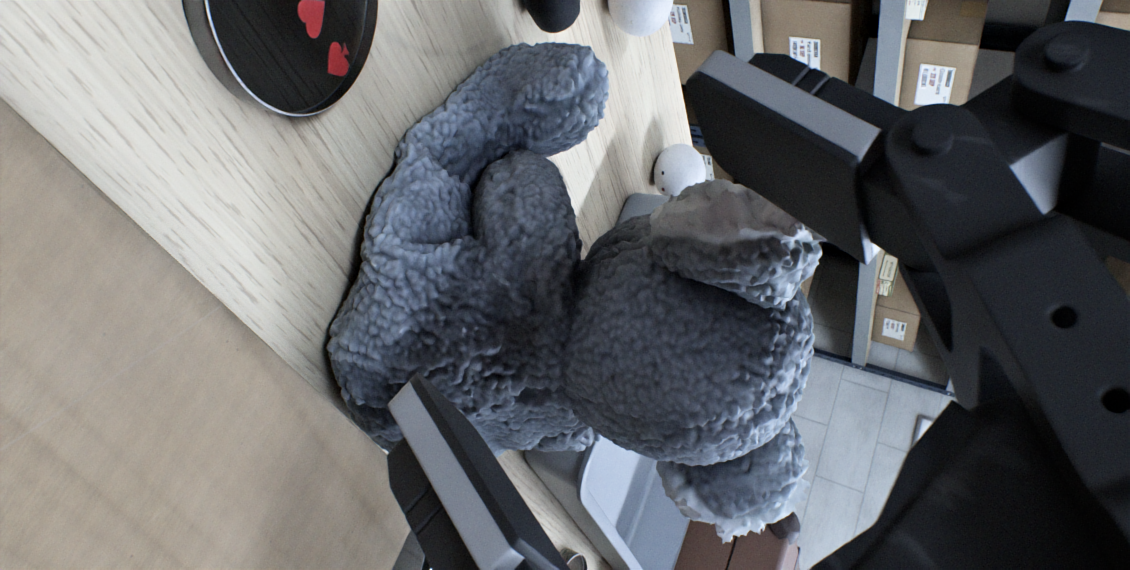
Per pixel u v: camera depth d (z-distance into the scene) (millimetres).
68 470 155
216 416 186
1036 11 2074
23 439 145
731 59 122
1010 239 81
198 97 235
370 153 309
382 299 278
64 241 145
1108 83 89
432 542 107
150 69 219
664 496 739
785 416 283
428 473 108
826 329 3266
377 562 261
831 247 3377
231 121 247
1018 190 87
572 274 288
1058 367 71
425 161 304
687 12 2049
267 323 279
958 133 95
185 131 233
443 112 326
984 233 87
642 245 279
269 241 272
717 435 271
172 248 238
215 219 250
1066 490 71
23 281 140
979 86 2356
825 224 120
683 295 265
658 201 540
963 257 82
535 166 311
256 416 198
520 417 304
